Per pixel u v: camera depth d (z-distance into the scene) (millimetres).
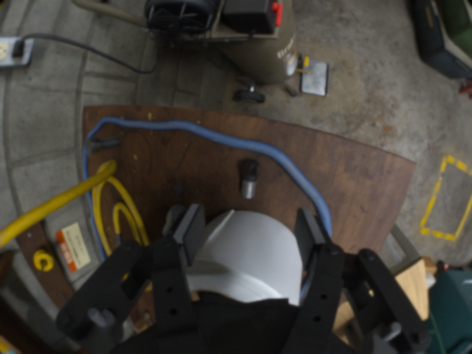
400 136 774
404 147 777
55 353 188
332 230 198
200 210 114
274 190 212
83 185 153
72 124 320
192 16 230
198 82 797
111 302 51
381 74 724
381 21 592
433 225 758
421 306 261
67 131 311
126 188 309
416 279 265
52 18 137
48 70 202
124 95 450
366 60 736
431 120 646
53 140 278
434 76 544
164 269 60
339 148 175
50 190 293
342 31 730
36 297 211
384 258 961
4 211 160
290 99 972
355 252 193
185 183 254
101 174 189
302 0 740
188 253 89
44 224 277
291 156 196
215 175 234
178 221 105
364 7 601
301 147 190
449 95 519
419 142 723
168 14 221
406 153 779
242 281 129
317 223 100
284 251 174
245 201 229
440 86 541
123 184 310
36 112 213
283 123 190
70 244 359
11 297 126
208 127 221
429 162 713
